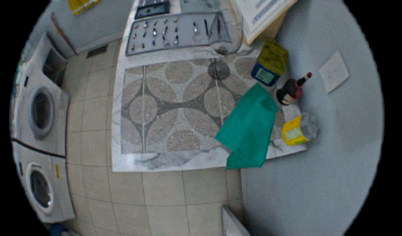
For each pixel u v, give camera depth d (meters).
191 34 0.550
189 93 0.491
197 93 0.491
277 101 0.486
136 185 1.254
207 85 0.498
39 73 0.801
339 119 0.280
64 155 1.247
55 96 1.154
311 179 0.401
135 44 0.542
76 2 0.771
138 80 0.503
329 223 0.224
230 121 0.468
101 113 1.418
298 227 0.404
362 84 0.164
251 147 0.448
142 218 1.173
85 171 1.264
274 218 0.639
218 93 0.491
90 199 1.189
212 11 0.596
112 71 1.538
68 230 0.999
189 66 0.515
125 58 0.530
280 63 0.427
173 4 0.613
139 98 0.487
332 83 0.289
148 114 0.474
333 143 0.306
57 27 0.948
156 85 0.498
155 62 0.522
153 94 0.490
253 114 0.461
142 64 0.521
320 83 0.349
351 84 0.212
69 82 1.525
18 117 0.464
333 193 0.266
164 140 0.455
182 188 1.256
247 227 1.067
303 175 0.454
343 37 0.186
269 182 0.752
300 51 0.415
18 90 0.445
